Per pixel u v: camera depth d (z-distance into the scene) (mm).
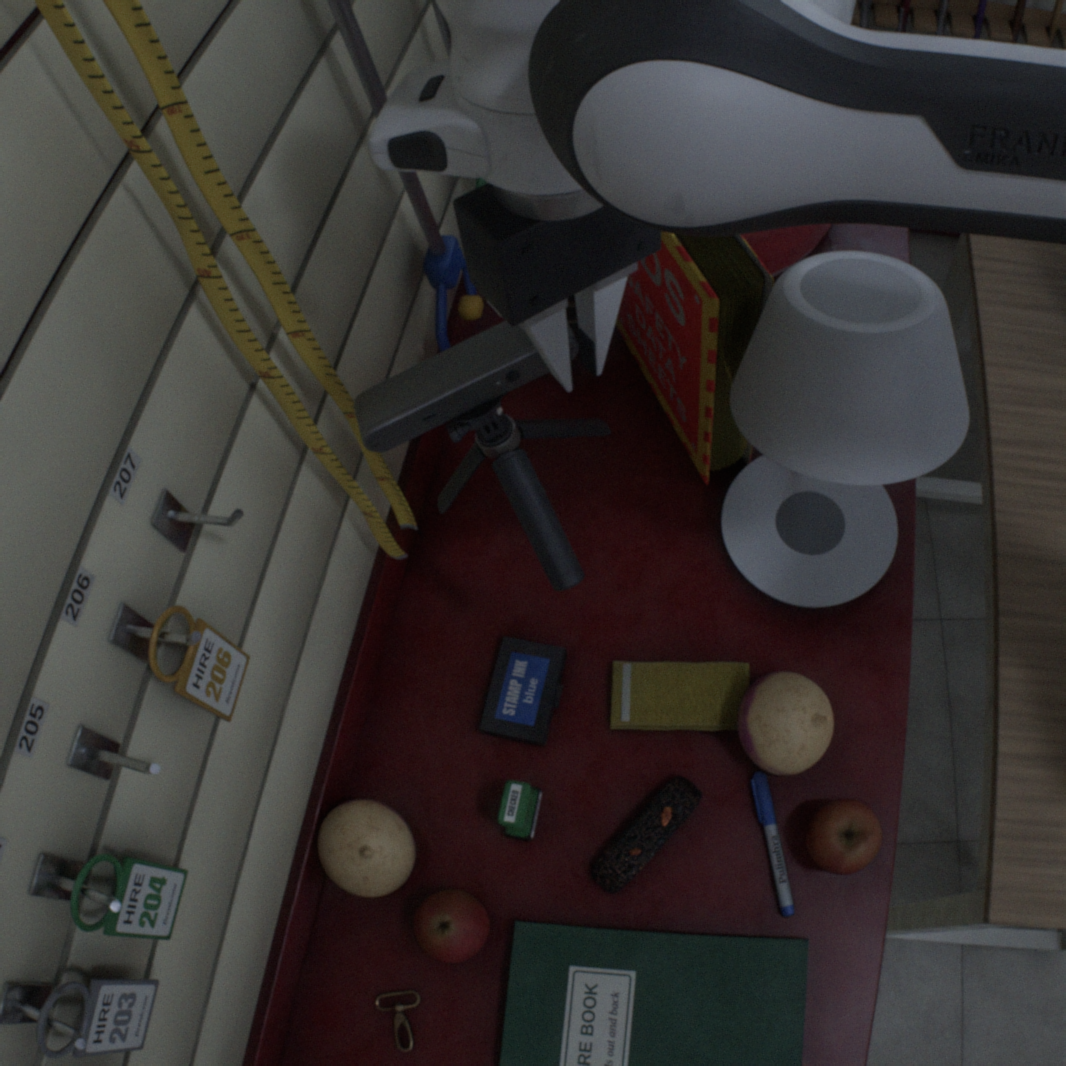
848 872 731
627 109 245
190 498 551
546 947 769
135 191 449
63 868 448
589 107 251
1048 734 803
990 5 1691
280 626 693
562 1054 724
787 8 228
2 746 401
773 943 739
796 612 891
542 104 271
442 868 835
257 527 640
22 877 418
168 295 496
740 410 692
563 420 682
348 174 701
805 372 617
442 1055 756
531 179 392
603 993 743
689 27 226
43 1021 393
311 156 634
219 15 501
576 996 746
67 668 449
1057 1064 1307
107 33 397
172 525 530
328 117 648
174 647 550
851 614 880
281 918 776
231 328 525
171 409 517
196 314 528
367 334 785
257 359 551
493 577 961
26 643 415
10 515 395
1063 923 722
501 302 466
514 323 471
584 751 865
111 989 454
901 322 586
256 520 638
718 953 743
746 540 915
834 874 775
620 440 1009
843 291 623
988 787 818
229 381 577
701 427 890
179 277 504
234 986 661
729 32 225
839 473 634
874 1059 1381
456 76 368
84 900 473
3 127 347
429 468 1014
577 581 654
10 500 394
